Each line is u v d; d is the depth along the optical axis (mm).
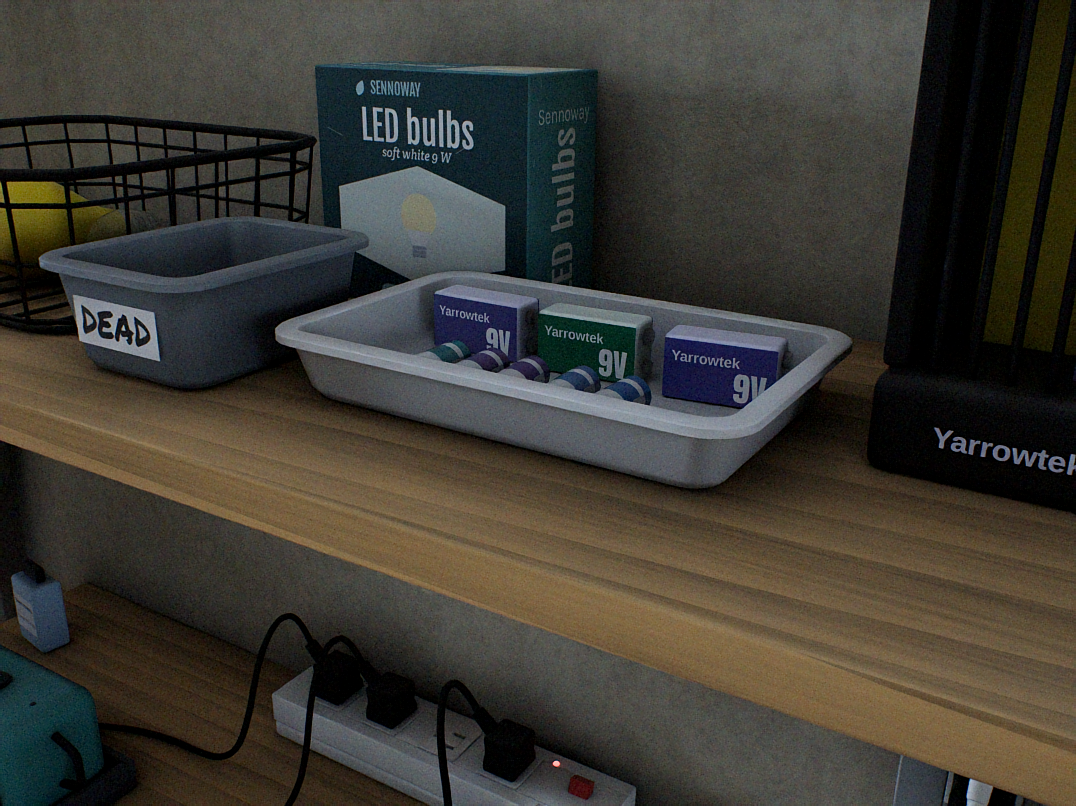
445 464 367
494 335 460
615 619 289
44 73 785
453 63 569
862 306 511
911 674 253
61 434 407
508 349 458
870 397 436
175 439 385
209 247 510
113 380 445
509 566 304
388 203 542
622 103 547
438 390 382
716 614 277
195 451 375
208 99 703
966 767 247
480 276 499
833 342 404
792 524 327
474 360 419
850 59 481
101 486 905
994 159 363
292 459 369
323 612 796
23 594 843
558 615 300
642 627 285
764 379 401
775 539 317
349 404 421
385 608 758
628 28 533
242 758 736
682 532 321
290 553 796
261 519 358
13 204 478
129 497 887
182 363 422
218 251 515
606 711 675
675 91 530
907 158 480
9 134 829
